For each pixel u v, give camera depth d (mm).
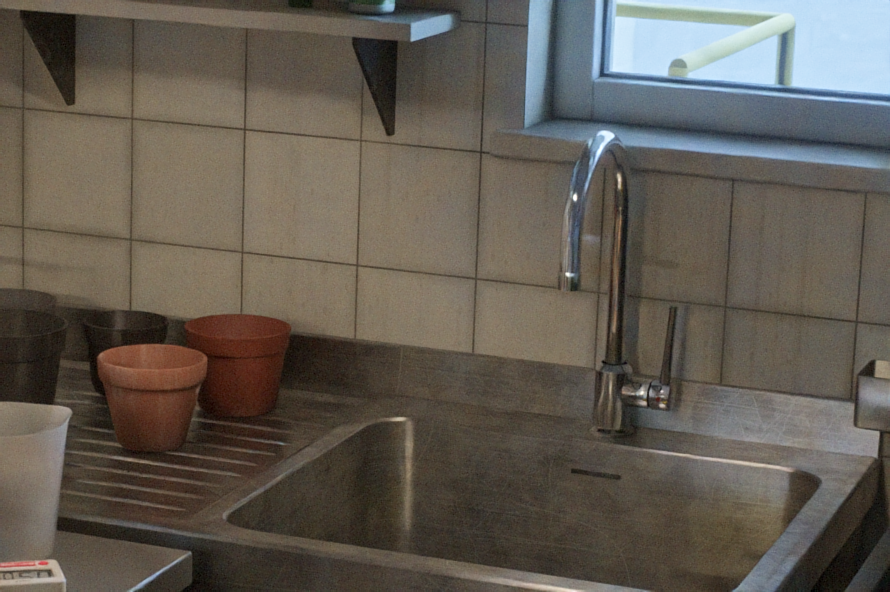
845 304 2861
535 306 2990
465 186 2991
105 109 3134
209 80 3078
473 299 3015
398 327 3055
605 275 2952
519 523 2933
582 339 2977
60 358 3171
